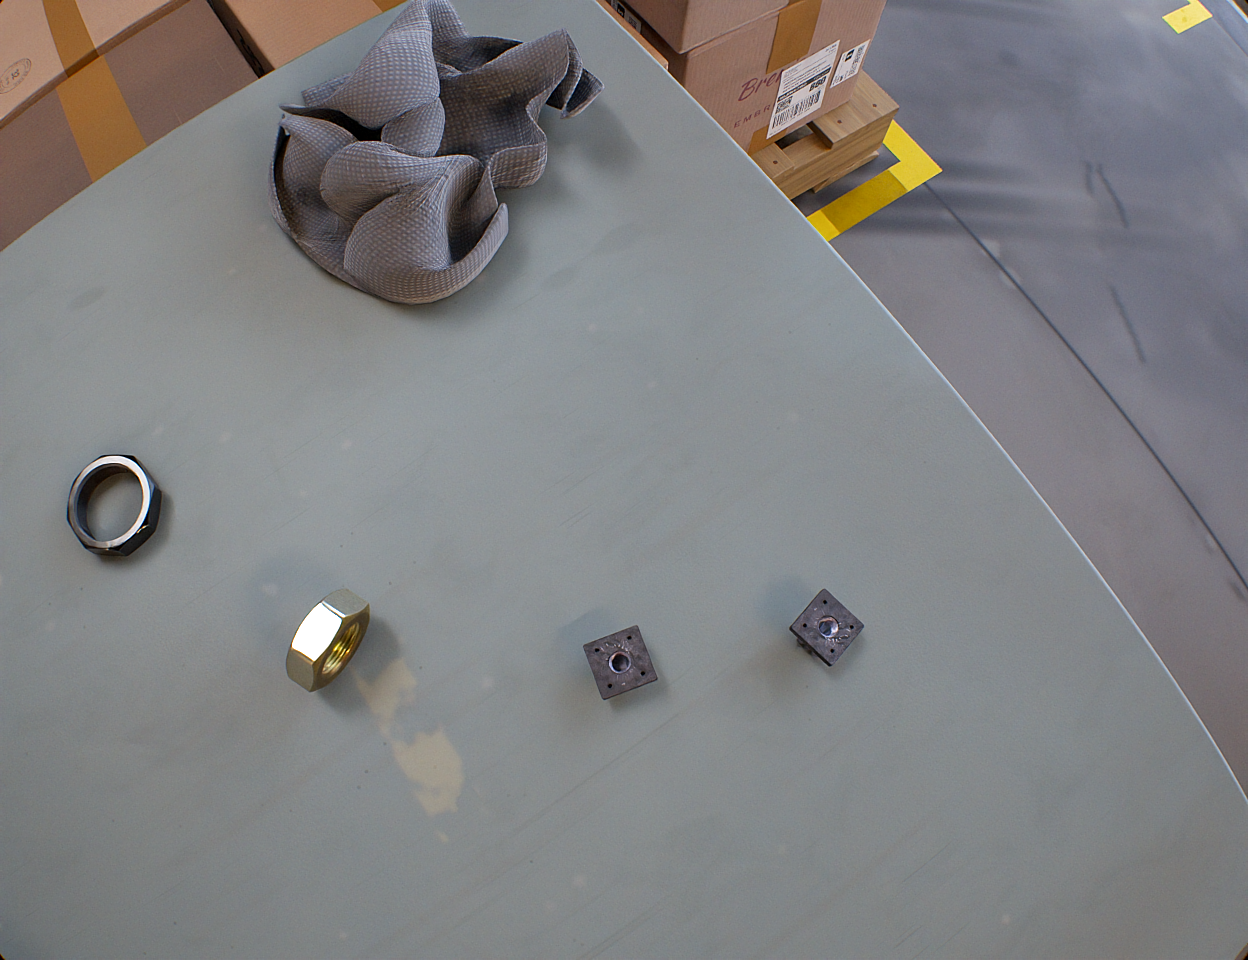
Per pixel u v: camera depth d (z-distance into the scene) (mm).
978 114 1545
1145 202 1514
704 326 493
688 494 464
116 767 408
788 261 507
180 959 382
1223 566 1311
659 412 477
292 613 437
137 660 425
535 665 436
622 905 404
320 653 392
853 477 471
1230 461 1367
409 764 419
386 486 458
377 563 447
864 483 471
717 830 416
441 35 532
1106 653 449
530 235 505
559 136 526
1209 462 1364
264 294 487
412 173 441
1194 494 1345
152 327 479
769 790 423
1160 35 1673
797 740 431
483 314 489
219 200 505
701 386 482
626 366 484
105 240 495
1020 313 1423
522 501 459
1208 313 1451
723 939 401
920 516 467
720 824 417
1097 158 1536
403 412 470
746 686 437
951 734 434
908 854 416
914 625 450
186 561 442
